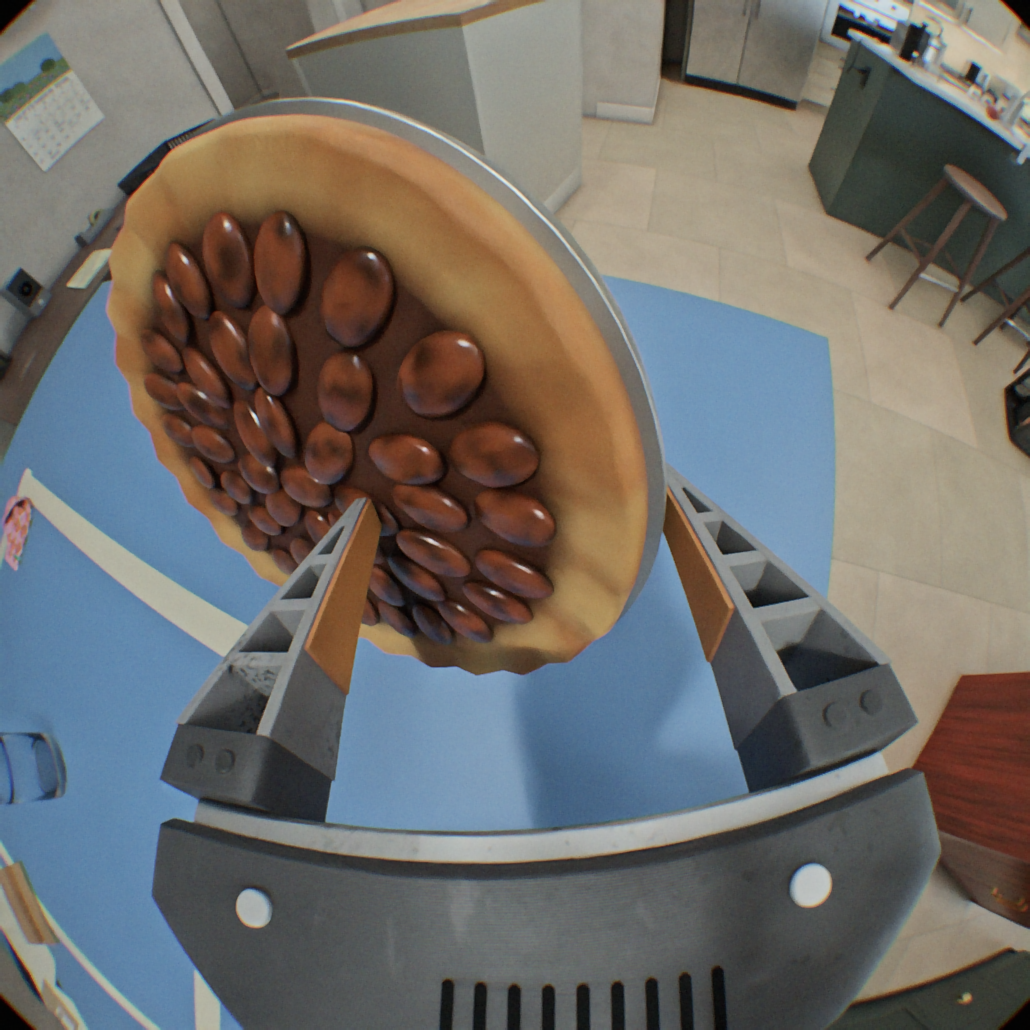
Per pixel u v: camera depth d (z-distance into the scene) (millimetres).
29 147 404
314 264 78
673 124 1795
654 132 1759
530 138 1076
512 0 607
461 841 52
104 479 385
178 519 352
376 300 76
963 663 849
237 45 2261
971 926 486
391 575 160
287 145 55
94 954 184
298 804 61
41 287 635
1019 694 563
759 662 62
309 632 79
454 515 113
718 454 319
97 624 326
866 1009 446
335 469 119
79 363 482
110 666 310
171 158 57
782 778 52
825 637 67
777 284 1328
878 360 1194
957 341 1197
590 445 82
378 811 260
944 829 523
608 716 270
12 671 319
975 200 671
